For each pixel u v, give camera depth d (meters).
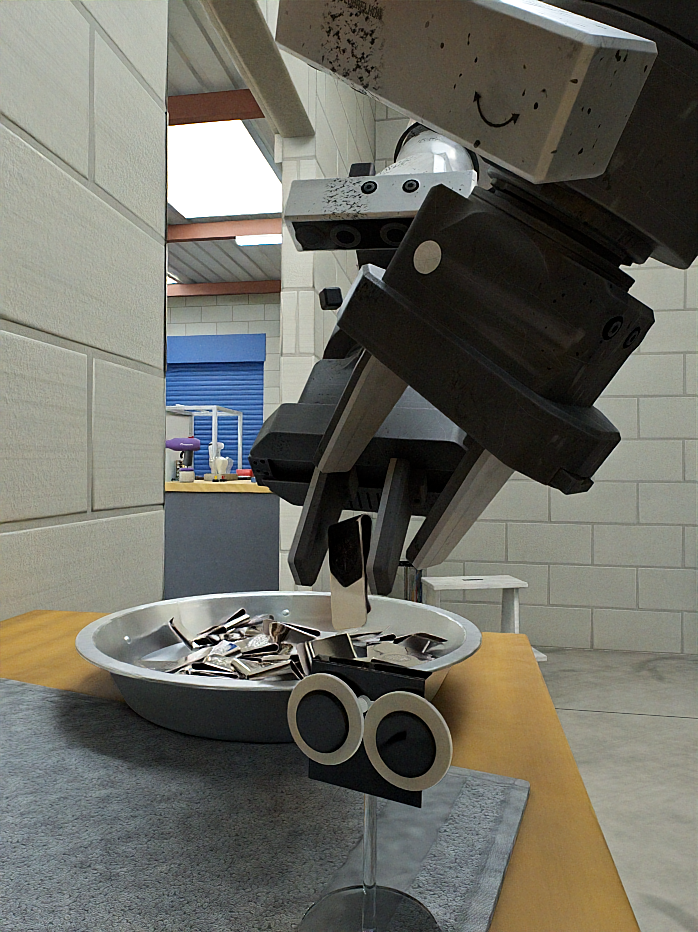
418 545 0.249
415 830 0.294
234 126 4.360
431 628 0.547
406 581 3.122
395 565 0.283
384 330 0.237
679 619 3.332
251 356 8.613
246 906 0.242
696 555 3.318
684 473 3.329
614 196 0.178
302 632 0.511
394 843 0.283
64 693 0.466
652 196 0.178
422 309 0.229
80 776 0.342
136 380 0.993
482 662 0.560
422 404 0.313
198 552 2.542
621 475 3.380
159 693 0.381
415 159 0.456
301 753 0.371
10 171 0.713
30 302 0.747
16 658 0.562
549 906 0.249
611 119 0.124
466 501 0.238
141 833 0.290
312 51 0.155
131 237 0.974
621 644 3.380
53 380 0.790
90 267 0.867
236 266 7.469
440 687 0.496
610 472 3.389
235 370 8.845
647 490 3.358
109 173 0.913
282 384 2.194
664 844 1.647
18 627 0.668
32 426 0.752
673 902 1.427
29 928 0.230
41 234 0.766
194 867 0.265
